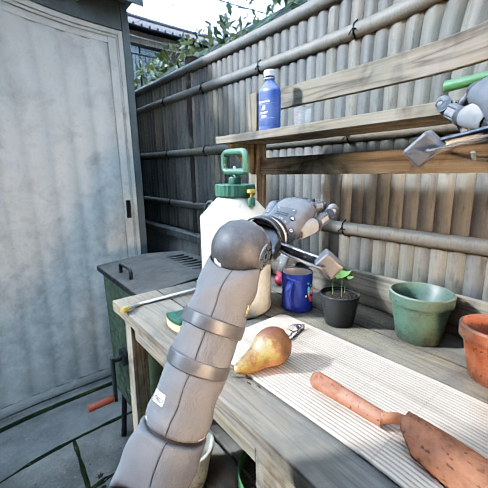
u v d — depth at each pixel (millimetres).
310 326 791
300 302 866
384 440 466
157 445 339
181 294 1010
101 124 1828
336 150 1181
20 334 1746
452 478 408
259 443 485
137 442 348
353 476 420
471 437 480
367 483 412
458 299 737
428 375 614
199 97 1807
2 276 1662
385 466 429
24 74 1606
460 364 650
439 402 540
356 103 1108
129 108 1891
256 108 1119
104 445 1565
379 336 754
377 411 485
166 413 349
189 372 352
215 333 359
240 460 1044
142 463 339
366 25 1029
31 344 1786
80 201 1823
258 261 383
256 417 514
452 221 932
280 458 451
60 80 1689
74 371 1935
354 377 600
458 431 488
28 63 1611
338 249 1239
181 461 338
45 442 1609
